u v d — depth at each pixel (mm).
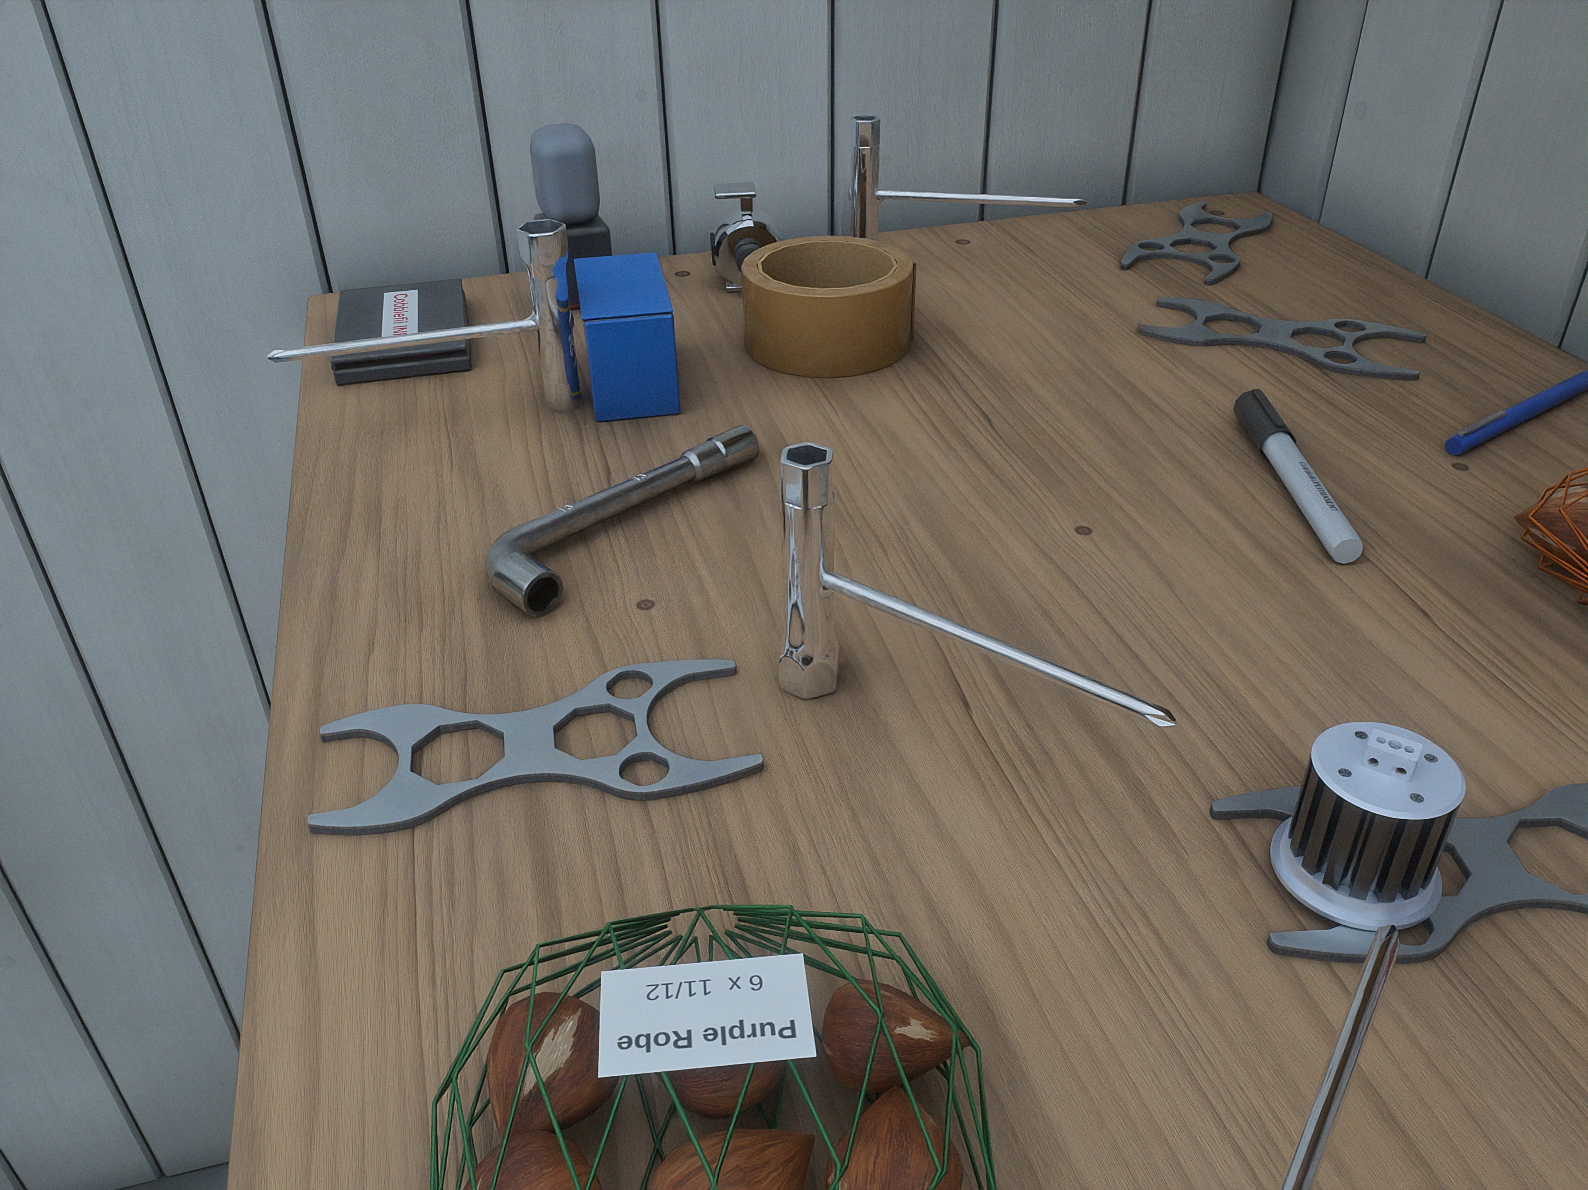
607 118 840
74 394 845
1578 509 520
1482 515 580
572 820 428
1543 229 755
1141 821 423
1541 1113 333
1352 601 525
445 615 527
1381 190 879
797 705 476
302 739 464
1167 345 741
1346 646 500
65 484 876
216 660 982
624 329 644
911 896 398
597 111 836
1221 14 917
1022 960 377
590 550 567
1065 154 943
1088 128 937
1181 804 429
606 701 473
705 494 606
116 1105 1210
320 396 702
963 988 369
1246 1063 347
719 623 520
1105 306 791
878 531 576
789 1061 294
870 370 715
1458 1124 331
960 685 484
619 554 564
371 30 775
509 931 389
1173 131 957
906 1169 285
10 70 737
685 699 480
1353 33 881
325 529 585
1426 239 846
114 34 740
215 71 764
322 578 552
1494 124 777
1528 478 607
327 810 433
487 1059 320
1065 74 910
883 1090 324
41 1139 1208
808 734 462
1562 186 737
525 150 837
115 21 736
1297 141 955
